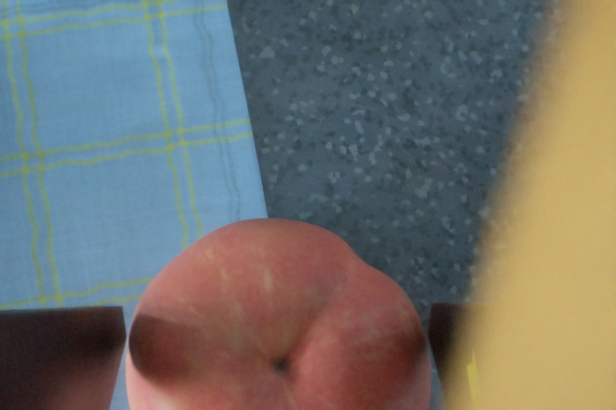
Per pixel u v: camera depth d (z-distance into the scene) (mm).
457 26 283
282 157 266
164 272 198
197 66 269
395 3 282
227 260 186
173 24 271
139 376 186
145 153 260
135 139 261
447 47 281
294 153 267
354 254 207
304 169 266
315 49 275
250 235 191
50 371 133
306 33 276
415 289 262
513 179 273
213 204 259
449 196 270
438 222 267
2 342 110
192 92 266
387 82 276
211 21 272
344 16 279
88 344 159
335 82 274
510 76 281
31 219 252
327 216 264
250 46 273
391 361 183
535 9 288
